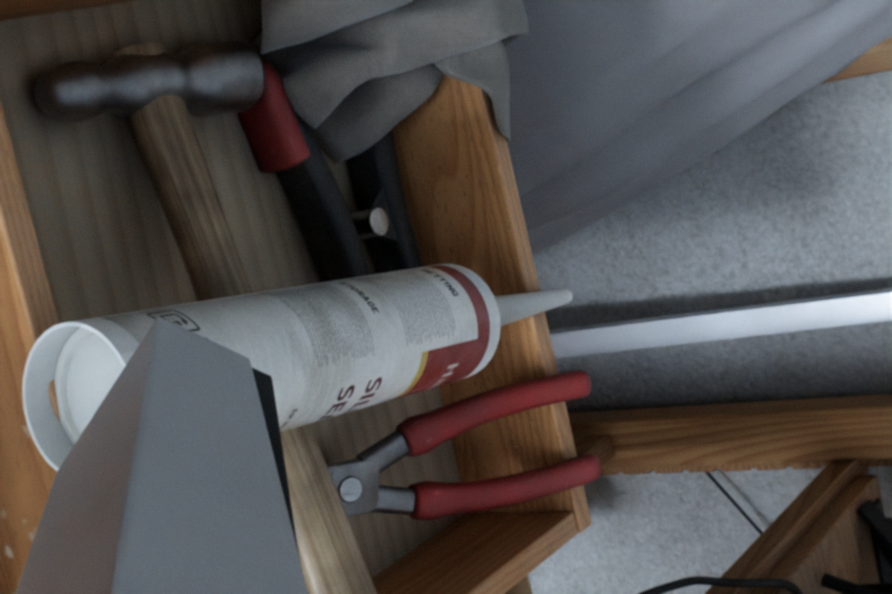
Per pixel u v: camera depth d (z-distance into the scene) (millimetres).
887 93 1099
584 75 875
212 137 607
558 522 683
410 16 624
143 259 569
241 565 66
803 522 1042
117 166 563
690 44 855
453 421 642
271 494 74
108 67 541
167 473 70
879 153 1115
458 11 633
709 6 838
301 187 630
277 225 635
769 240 1186
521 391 661
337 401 507
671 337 1192
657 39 853
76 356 446
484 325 583
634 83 872
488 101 664
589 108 885
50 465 437
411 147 691
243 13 629
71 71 524
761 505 1255
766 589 957
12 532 479
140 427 72
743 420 1180
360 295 526
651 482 1311
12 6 485
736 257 1206
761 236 1189
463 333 569
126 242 563
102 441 79
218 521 68
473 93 664
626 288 1273
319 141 659
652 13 849
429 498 636
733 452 1193
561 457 690
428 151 686
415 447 632
